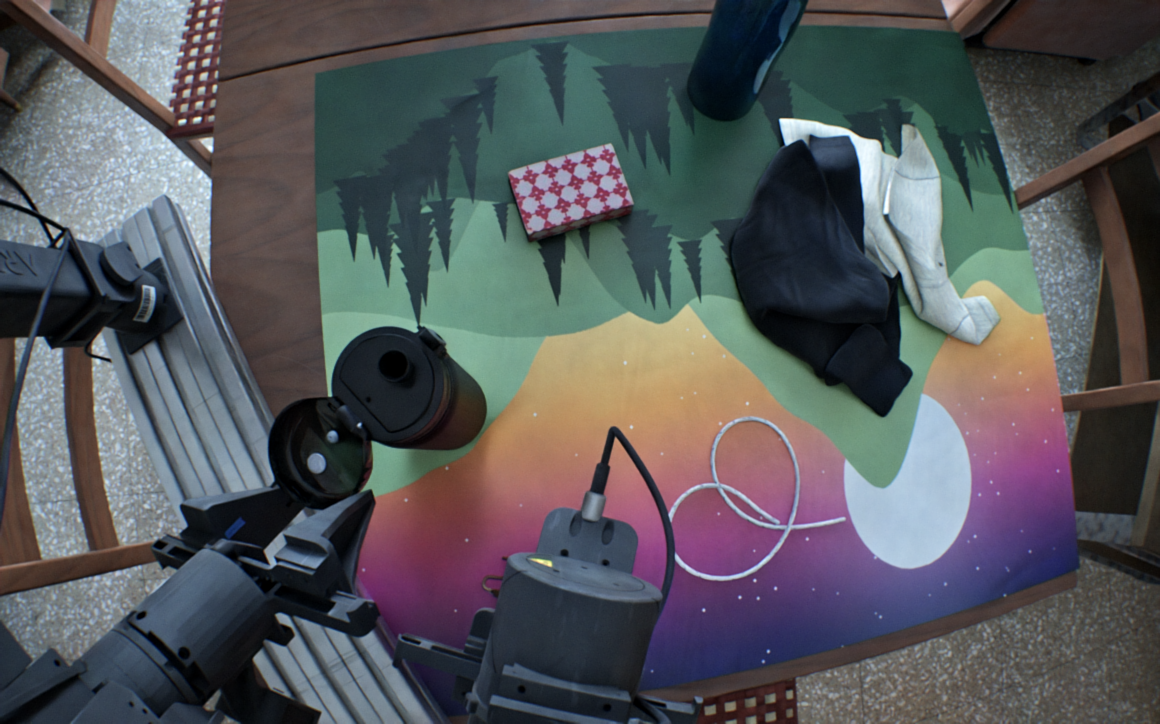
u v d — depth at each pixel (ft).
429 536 1.860
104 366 4.329
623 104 2.072
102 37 2.446
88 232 4.464
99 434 4.257
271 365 1.908
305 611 0.931
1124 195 4.383
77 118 4.596
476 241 1.985
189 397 1.751
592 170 1.942
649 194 2.032
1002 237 2.083
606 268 1.992
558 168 1.938
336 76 2.045
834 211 1.996
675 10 2.143
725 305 1.994
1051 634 4.378
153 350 1.764
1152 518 3.071
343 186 1.991
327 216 1.975
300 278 1.949
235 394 1.760
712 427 1.941
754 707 2.798
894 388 1.941
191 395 1.752
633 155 2.048
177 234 1.817
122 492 4.210
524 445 1.909
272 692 0.985
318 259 1.955
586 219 1.939
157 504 4.216
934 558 1.916
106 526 2.162
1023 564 1.925
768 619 1.869
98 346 4.347
